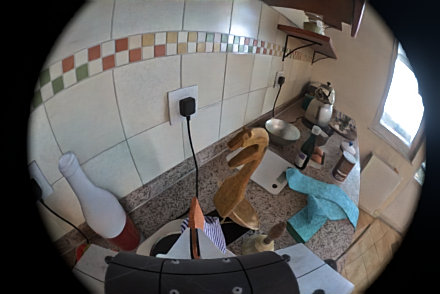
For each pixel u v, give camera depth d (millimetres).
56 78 103
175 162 439
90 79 164
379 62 705
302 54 853
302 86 1181
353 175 545
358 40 767
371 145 1088
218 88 432
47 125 115
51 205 138
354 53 873
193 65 326
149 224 334
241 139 182
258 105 683
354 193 461
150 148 345
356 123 1156
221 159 561
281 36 548
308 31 414
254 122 701
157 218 353
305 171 549
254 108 666
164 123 346
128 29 170
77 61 125
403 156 755
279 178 488
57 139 143
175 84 318
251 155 211
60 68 101
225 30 332
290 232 350
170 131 372
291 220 380
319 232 348
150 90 277
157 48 238
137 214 348
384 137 967
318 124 777
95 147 225
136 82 243
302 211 403
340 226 354
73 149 181
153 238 260
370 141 1086
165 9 195
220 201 279
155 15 190
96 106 197
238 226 359
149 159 356
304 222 373
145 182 376
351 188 483
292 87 965
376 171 1008
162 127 347
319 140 679
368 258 756
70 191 189
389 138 936
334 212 394
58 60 91
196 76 351
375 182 1038
